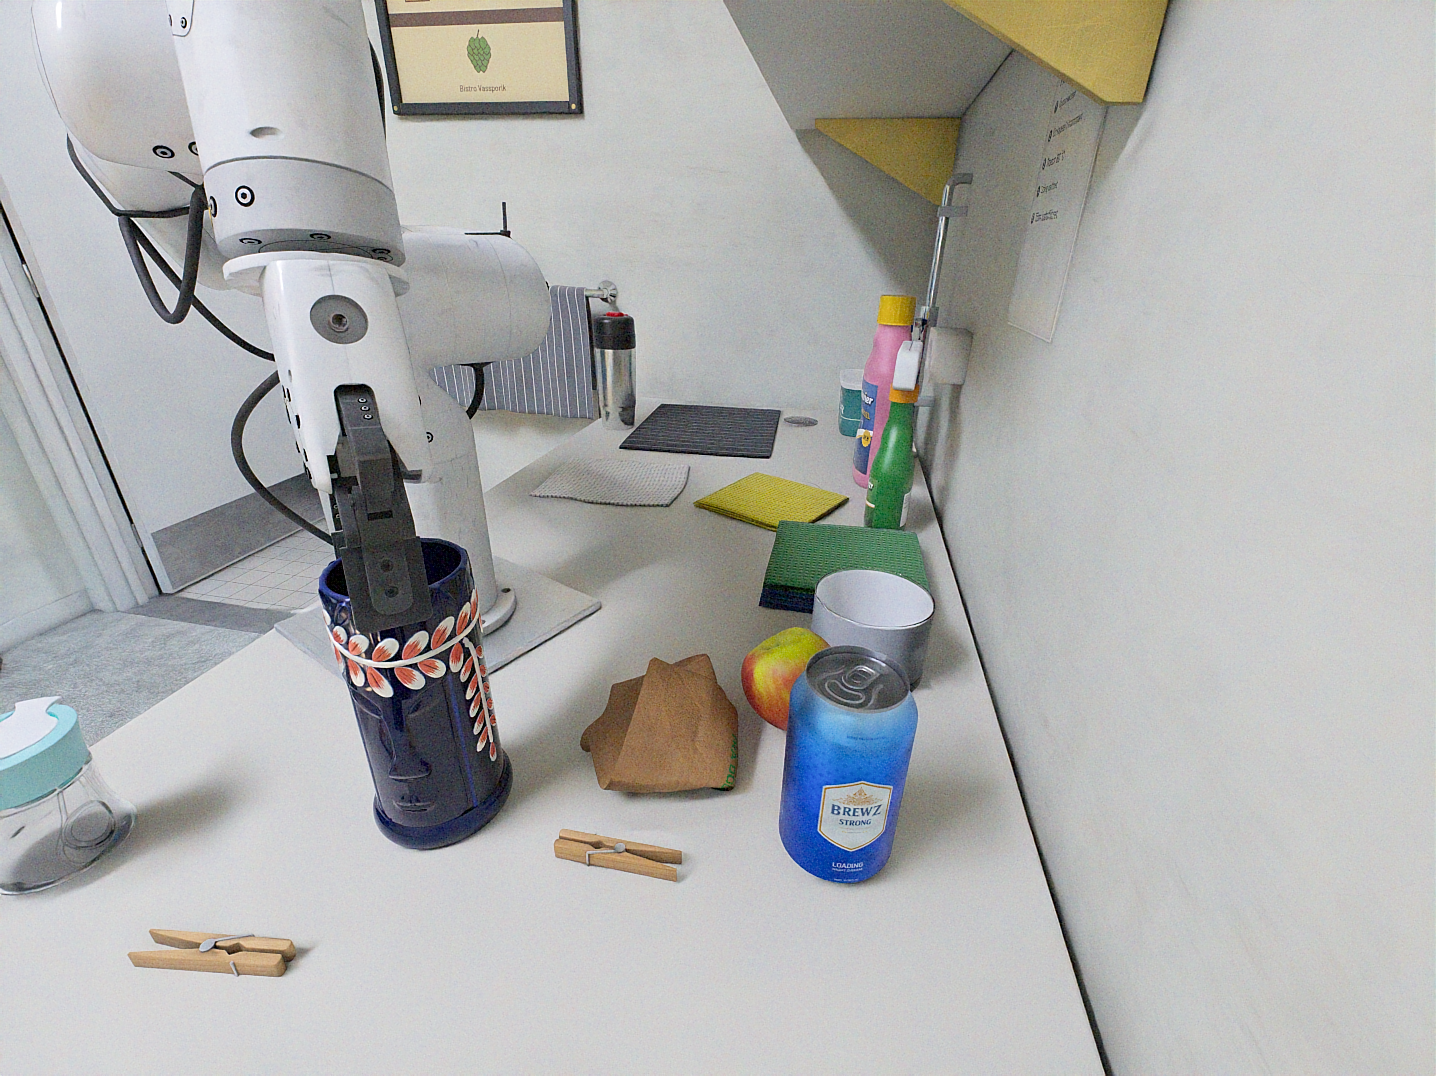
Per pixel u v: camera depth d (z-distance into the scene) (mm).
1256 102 247
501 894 329
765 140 1203
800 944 309
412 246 426
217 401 2350
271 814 371
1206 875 228
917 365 668
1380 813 163
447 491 481
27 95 1731
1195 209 284
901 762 304
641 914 321
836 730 294
